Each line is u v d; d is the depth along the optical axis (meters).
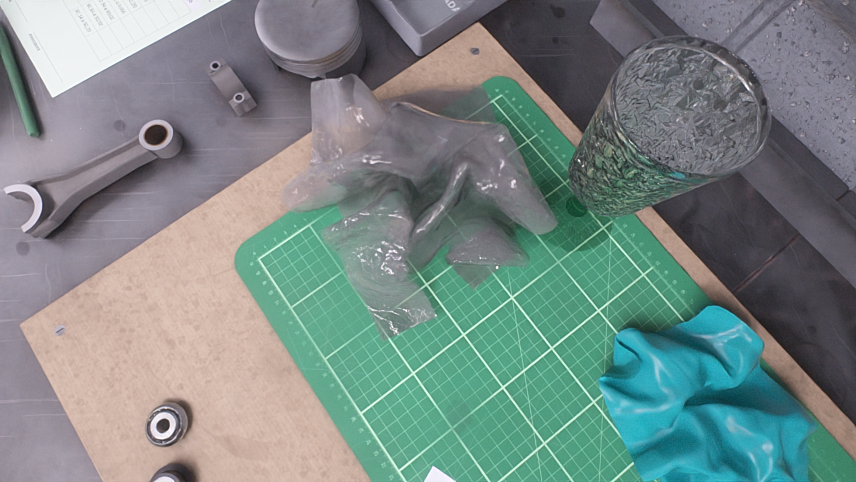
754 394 0.329
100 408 0.342
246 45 0.443
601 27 0.443
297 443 0.336
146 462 0.333
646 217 0.382
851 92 0.368
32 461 0.349
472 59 0.420
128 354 0.352
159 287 0.365
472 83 0.413
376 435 0.336
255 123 0.422
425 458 0.332
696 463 0.290
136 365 0.350
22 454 0.350
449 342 0.353
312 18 0.390
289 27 0.388
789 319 0.379
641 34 0.410
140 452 0.334
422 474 0.329
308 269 0.367
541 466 0.331
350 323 0.356
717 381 0.327
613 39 0.439
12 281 0.383
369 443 0.334
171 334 0.356
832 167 0.418
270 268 0.367
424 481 0.328
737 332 0.332
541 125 0.400
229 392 0.345
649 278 0.367
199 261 0.370
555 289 0.364
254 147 0.416
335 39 0.383
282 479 0.330
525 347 0.352
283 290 0.362
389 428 0.337
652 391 0.316
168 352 0.352
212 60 0.438
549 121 0.401
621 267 0.369
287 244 0.372
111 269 0.368
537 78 0.435
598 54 0.443
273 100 0.428
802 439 0.307
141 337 0.355
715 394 0.334
